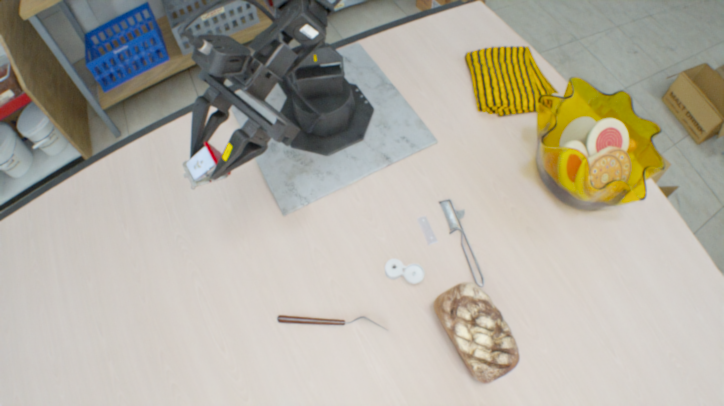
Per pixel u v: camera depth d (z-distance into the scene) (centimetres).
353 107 90.7
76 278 78.9
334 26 218.5
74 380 69.2
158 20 197.4
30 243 82.9
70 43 180.6
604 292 74.7
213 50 37.6
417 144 89.6
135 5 186.1
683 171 173.4
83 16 173.4
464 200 84.4
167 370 70.8
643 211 82.0
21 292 77.4
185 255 80.8
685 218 162.5
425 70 100.3
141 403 67.8
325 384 69.7
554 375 68.5
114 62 184.1
